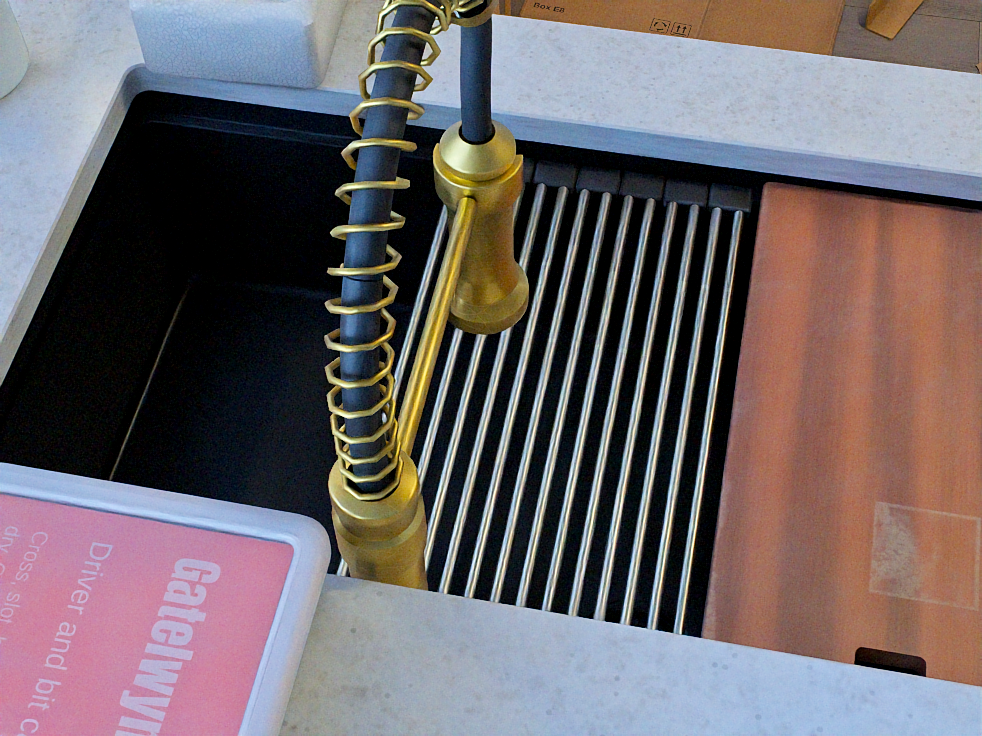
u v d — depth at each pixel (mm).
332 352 1388
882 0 2552
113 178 1245
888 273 1149
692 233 1189
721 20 2562
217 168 1313
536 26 1256
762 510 1037
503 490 1304
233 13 1167
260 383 1370
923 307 1130
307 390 1365
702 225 1249
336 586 687
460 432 1091
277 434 1339
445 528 1285
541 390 1109
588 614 1237
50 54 1249
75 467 1252
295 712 654
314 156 1276
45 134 1199
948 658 973
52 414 1193
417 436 1336
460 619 677
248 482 1312
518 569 1262
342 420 1347
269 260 1402
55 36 1261
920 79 1214
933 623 987
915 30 2552
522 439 1332
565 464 1317
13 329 1105
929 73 1217
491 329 891
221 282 1433
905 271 1150
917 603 996
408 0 595
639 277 1166
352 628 676
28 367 1141
